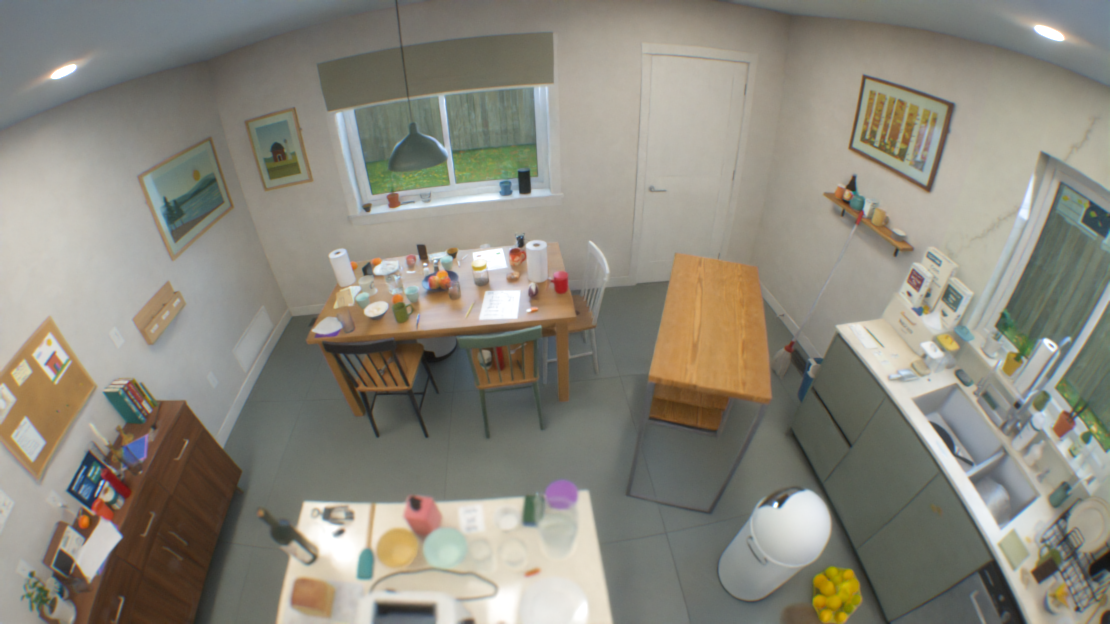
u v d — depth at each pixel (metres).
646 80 2.761
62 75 0.643
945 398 1.539
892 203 1.973
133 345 1.653
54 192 1.043
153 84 1.656
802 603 1.560
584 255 3.641
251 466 2.275
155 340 1.800
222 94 2.346
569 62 2.656
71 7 0.319
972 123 1.275
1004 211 1.194
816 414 2.088
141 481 1.251
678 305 1.956
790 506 1.355
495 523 1.149
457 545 1.108
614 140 3.045
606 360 3.080
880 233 1.994
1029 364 1.112
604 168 3.177
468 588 1.016
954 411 1.482
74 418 1.137
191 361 2.177
